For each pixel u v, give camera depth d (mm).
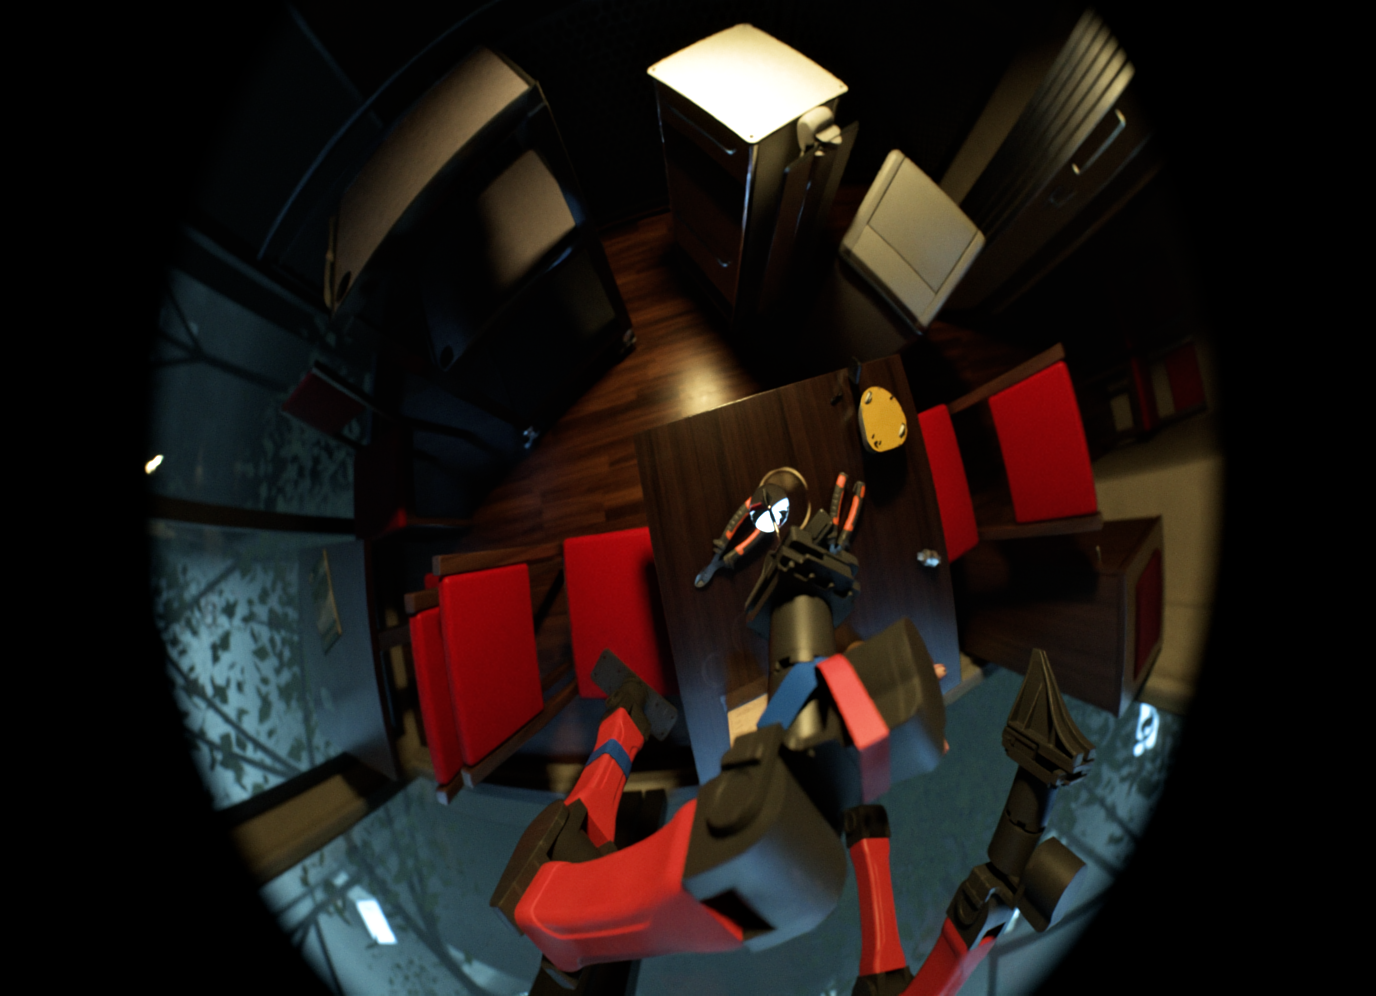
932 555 534
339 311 424
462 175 471
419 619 504
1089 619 444
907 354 1355
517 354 1321
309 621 683
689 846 118
